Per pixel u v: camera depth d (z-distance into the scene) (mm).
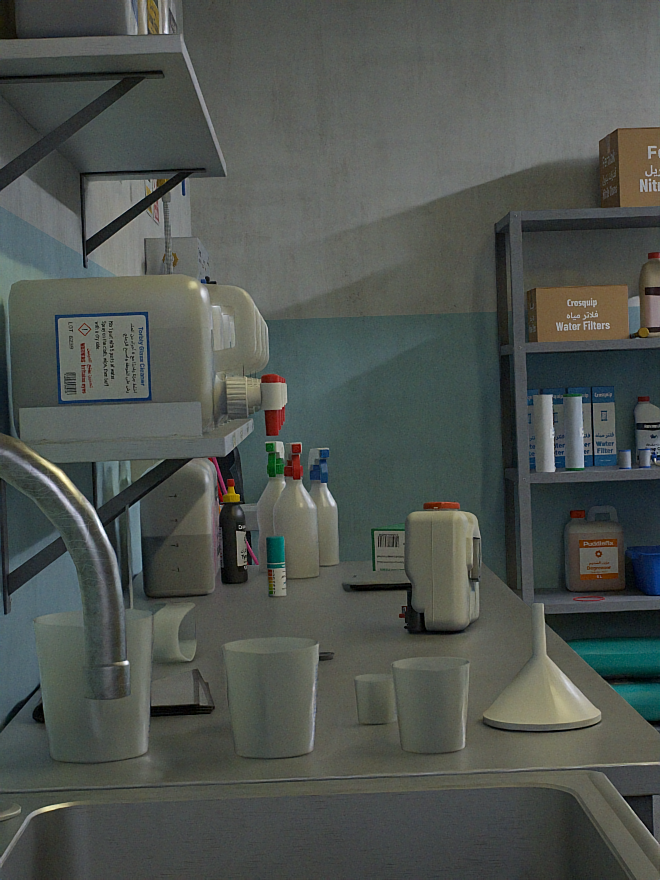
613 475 5720
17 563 2191
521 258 5690
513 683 1903
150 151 2752
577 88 6138
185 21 6105
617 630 6197
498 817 1627
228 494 3392
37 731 1962
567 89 6138
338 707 2039
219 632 2706
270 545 3131
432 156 6135
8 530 2134
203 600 3125
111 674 962
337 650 2477
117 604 966
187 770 1731
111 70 2049
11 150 2268
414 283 6147
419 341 6154
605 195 5975
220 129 6119
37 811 1592
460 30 6124
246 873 1622
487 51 6128
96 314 2060
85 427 2057
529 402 6030
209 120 2546
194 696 2079
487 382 6162
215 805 1623
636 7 6134
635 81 6141
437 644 2498
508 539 6165
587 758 1717
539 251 6152
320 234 6136
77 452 1970
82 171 2967
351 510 6166
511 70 6132
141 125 2480
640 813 1722
